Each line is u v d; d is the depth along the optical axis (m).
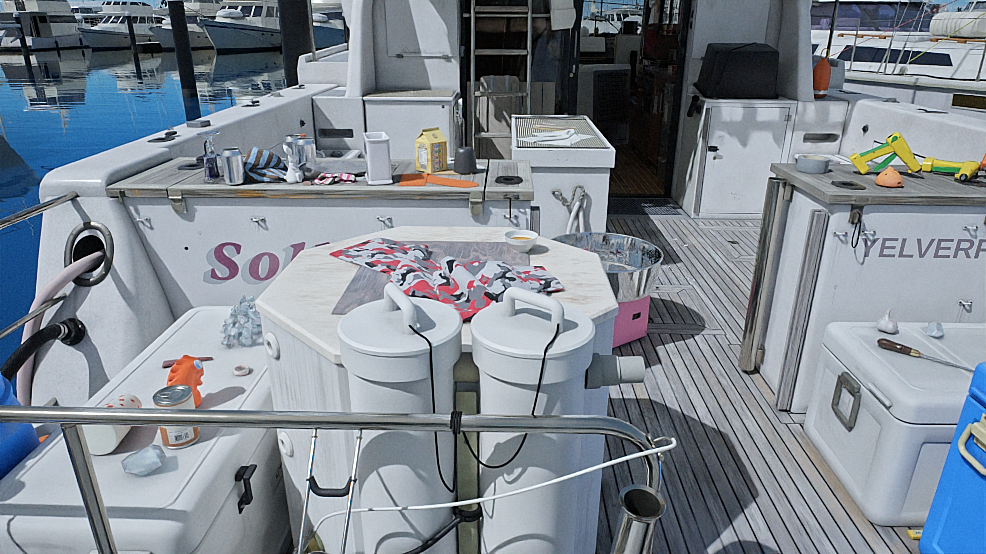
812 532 1.779
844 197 2.016
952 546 1.581
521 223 2.084
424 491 0.996
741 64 4.347
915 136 3.631
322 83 5.111
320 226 2.100
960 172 2.187
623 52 7.826
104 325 2.024
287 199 2.069
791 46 4.455
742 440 2.176
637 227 4.455
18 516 1.141
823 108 4.364
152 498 1.186
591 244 3.023
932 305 2.161
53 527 1.129
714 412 2.333
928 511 1.774
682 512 1.853
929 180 2.211
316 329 1.198
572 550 1.093
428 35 4.702
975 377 1.506
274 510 1.594
